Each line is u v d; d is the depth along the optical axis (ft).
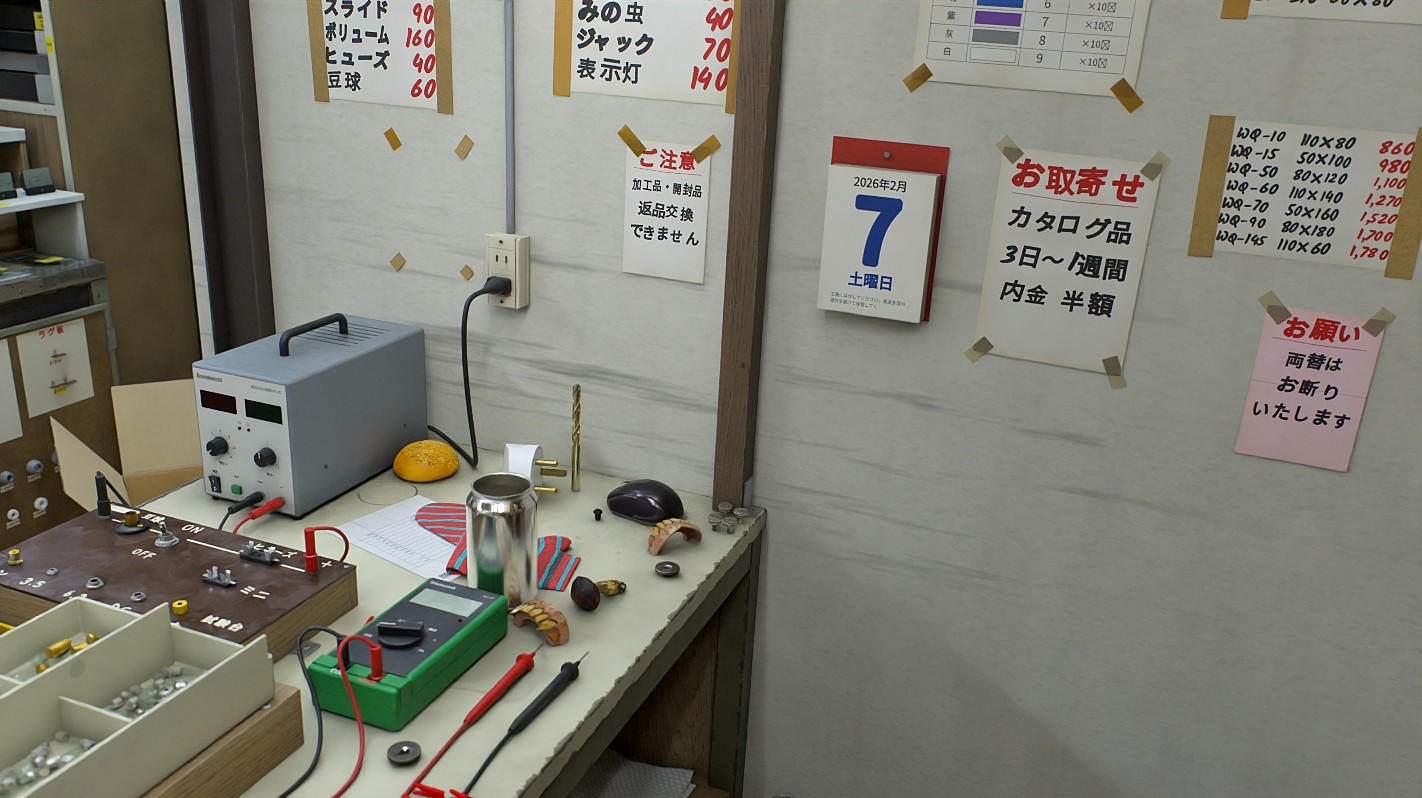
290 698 2.823
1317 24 3.273
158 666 2.854
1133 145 3.545
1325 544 3.695
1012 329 3.846
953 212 3.807
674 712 4.748
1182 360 3.684
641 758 4.887
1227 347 3.622
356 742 2.922
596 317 4.422
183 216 8.657
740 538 4.133
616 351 4.436
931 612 4.281
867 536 4.283
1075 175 3.627
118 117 7.973
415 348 4.530
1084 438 3.875
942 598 4.247
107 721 2.546
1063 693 4.186
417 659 3.055
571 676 3.209
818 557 4.386
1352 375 3.510
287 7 4.508
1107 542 3.955
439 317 4.691
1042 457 3.948
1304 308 3.508
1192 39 3.399
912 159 3.795
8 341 7.153
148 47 8.104
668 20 3.961
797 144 3.929
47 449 7.550
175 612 3.185
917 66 3.704
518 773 2.843
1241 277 3.546
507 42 4.169
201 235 5.020
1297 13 3.281
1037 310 3.796
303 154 4.692
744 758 4.767
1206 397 3.691
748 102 3.805
